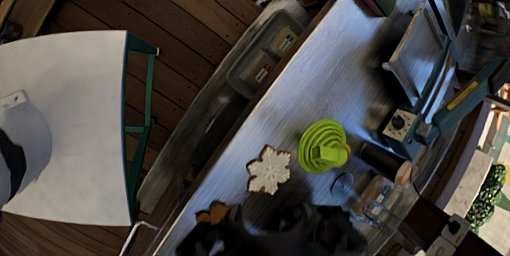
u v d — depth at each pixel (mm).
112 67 313
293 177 469
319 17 384
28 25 569
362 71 442
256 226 482
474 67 578
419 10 380
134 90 1062
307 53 386
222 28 1112
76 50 277
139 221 489
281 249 103
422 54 427
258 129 404
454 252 451
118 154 364
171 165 1016
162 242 415
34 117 261
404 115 478
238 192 435
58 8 724
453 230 449
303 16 985
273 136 419
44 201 324
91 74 302
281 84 390
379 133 523
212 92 972
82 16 811
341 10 378
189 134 999
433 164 605
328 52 399
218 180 411
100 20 874
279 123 415
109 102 330
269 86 388
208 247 185
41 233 1045
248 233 162
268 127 410
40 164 280
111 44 299
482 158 2960
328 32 385
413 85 435
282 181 453
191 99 1190
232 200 436
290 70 386
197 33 1078
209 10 1054
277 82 386
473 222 2657
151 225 503
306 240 156
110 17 880
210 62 1159
